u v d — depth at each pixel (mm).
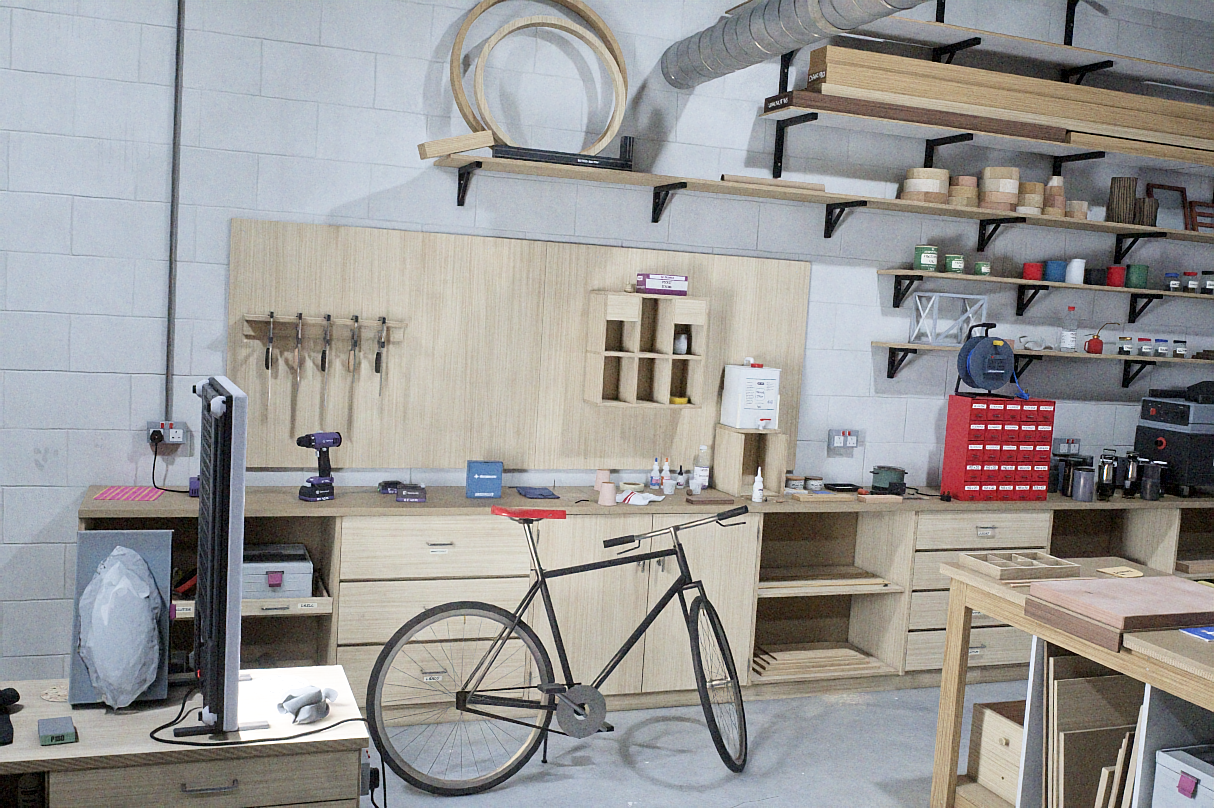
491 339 4965
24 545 4426
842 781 4304
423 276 4836
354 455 4813
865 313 5616
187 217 4509
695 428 5344
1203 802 3072
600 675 4178
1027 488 5546
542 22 4820
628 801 4023
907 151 5604
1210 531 6548
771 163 5358
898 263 5652
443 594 4533
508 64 4885
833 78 5088
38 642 4478
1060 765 3600
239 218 4559
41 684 2842
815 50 5191
